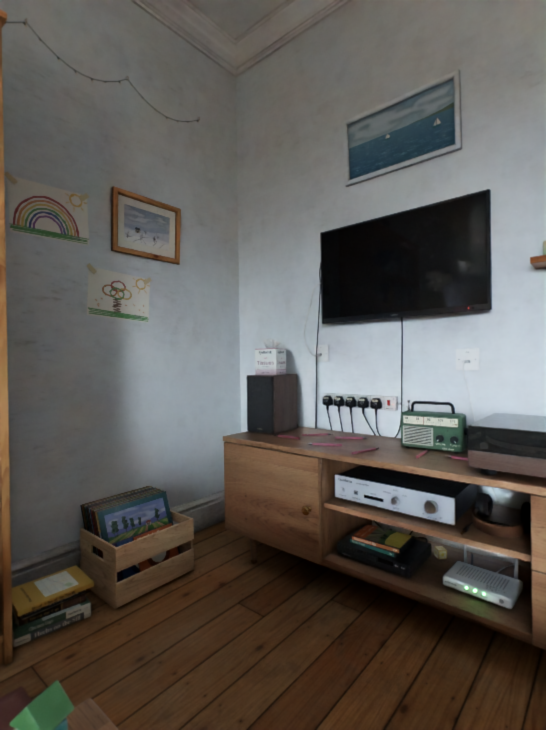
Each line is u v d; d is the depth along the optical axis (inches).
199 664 46.94
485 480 44.01
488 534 47.53
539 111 56.17
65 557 63.81
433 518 50.79
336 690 42.93
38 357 61.74
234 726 38.87
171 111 80.75
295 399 77.77
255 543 69.94
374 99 72.10
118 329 71.73
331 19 77.64
